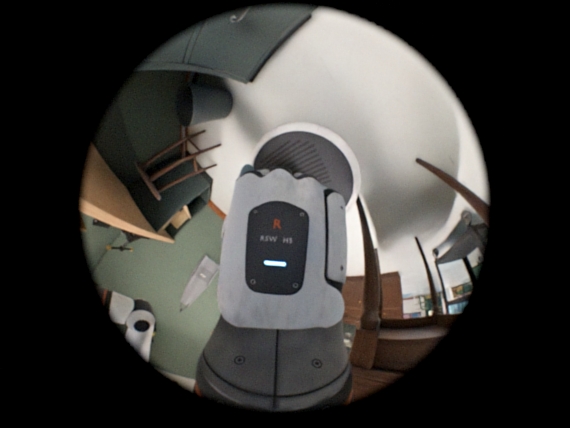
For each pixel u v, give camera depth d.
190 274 0.890
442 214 0.266
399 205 0.465
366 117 0.289
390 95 0.159
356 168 0.280
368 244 0.282
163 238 0.584
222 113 0.427
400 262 0.793
